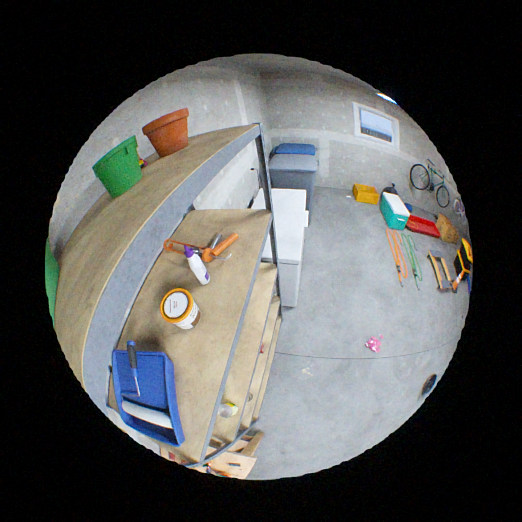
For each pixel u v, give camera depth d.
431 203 2.554
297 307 2.020
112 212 0.239
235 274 0.660
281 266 1.454
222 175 1.350
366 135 2.253
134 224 0.184
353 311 1.868
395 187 2.833
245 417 0.959
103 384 0.096
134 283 0.172
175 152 0.413
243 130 0.448
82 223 0.292
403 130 1.590
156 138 0.350
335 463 0.579
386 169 2.613
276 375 1.590
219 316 0.568
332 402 1.298
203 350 0.502
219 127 1.118
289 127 2.615
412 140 1.639
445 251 2.028
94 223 0.244
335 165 3.019
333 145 2.677
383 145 2.201
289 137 2.796
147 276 0.756
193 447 0.278
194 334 0.537
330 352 1.644
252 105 1.638
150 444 0.409
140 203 0.221
